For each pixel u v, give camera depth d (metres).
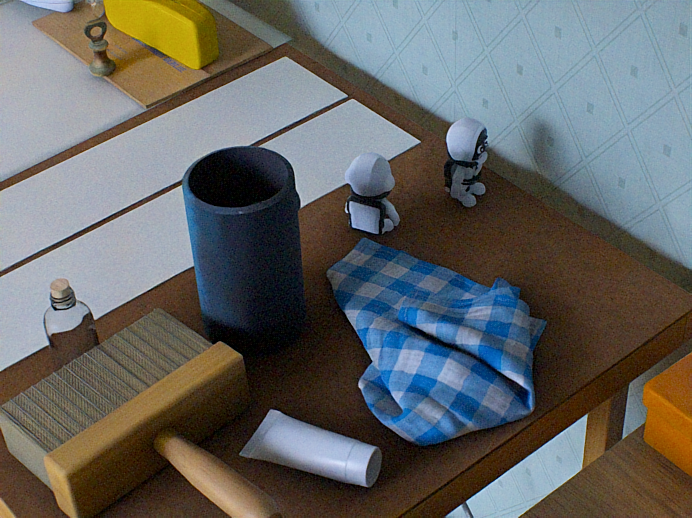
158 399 1.017
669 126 1.150
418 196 1.283
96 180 1.323
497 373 1.077
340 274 1.190
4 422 1.028
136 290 1.197
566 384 1.088
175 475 1.035
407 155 1.333
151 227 1.263
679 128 1.141
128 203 1.293
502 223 1.247
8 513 1.029
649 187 1.204
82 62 1.492
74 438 0.993
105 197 1.302
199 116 1.399
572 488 1.058
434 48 1.362
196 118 1.396
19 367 1.132
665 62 1.119
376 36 1.433
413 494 1.010
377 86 1.475
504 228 1.241
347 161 1.328
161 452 1.012
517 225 1.243
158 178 1.321
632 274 1.185
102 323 1.169
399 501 1.006
